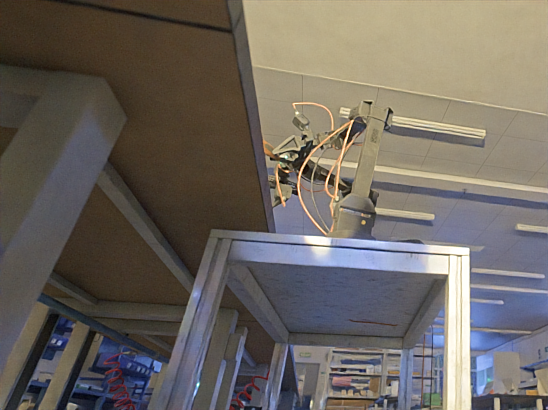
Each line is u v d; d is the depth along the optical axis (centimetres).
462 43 330.8
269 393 152.0
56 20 51.5
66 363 180.8
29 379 155.4
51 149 53.3
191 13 50.4
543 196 527.4
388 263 86.9
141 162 78.9
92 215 99.0
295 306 129.5
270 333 144.4
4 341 48.6
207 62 57.1
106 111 61.5
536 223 611.8
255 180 84.0
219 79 59.9
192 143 73.4
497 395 562.8
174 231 106.4
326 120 414.9
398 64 350.5
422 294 116.2
